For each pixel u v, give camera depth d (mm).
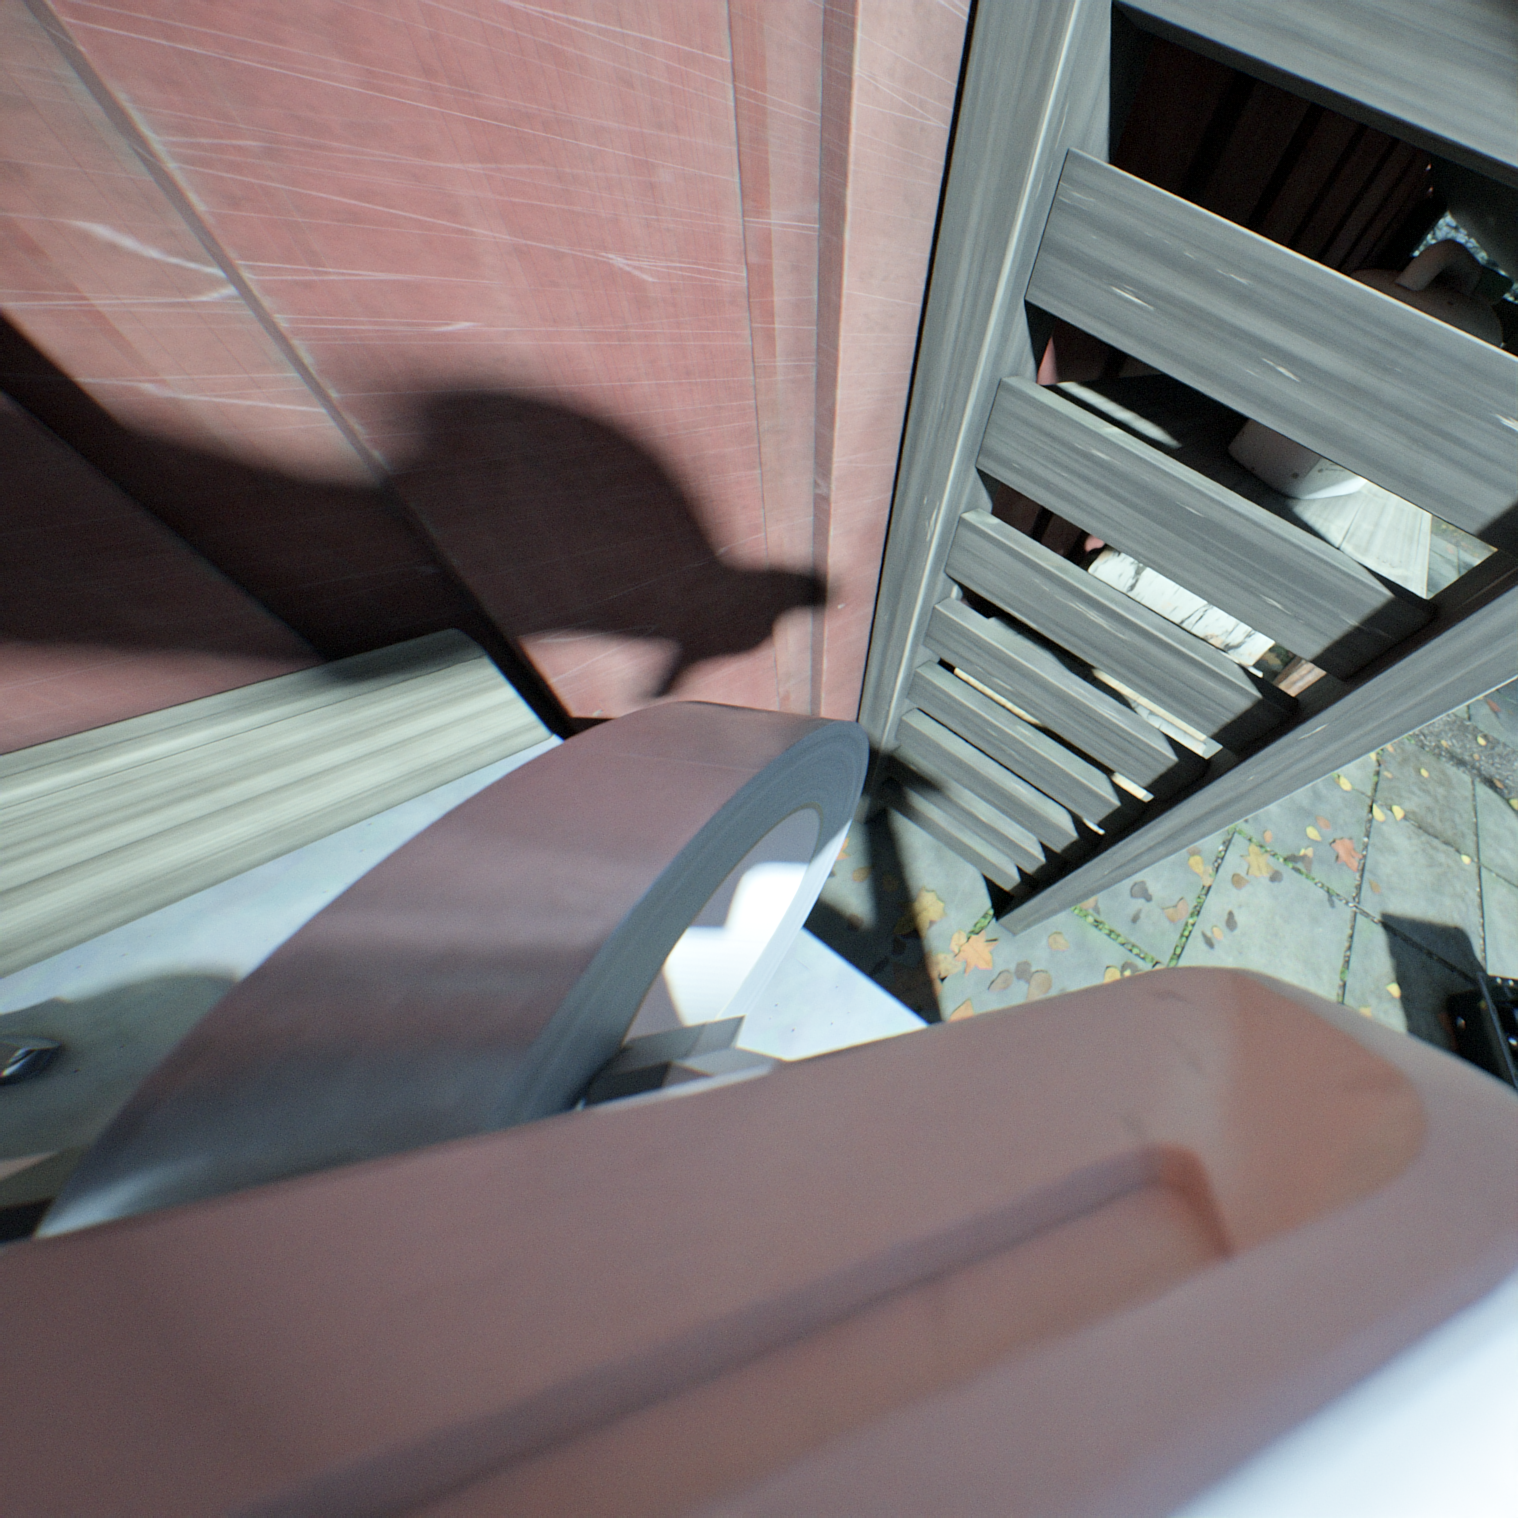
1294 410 265
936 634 527
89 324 136
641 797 80
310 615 211
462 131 149
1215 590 346
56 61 113
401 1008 58
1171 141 385
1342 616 316
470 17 138
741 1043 236
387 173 145
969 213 264
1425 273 340
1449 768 1729
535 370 199
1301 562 308
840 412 324
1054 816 643
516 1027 59
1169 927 1014
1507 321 1170
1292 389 260
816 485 372
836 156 232
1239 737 413
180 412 155
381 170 144
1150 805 560
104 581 156
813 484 373
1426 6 177
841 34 204
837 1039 248
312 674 202
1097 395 476
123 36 109
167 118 118
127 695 175
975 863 850
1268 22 196
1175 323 268
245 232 135
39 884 172
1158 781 495
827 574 433
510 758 285
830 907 845
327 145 135
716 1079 54
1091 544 1022
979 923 902
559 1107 66
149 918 204
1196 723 426
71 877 177
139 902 198
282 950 58
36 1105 168
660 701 384
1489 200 841
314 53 126
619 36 159
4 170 116
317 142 134
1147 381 578
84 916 188
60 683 163
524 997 61
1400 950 1157
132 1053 181
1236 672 390
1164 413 509
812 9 200
